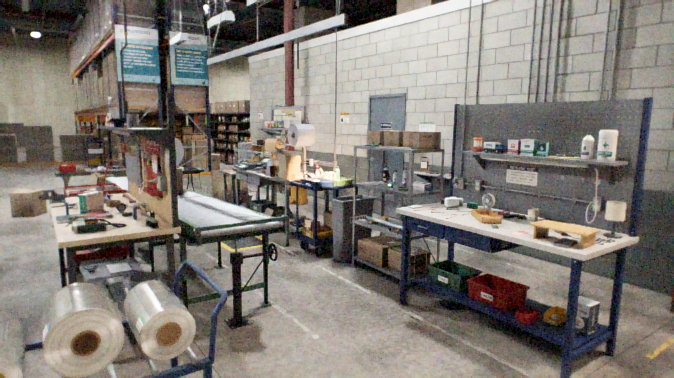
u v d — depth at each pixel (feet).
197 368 5.445
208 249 18.528
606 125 10.096
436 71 21.441
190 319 5.616
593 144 10.031
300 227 18.529
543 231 9.760
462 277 12.318
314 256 17.738
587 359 10.186
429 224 11.914
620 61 14.757
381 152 25.306
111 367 5.206
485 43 19.024
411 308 12.873
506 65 18.269
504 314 11.035
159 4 42.228
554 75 16.433
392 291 14.154
